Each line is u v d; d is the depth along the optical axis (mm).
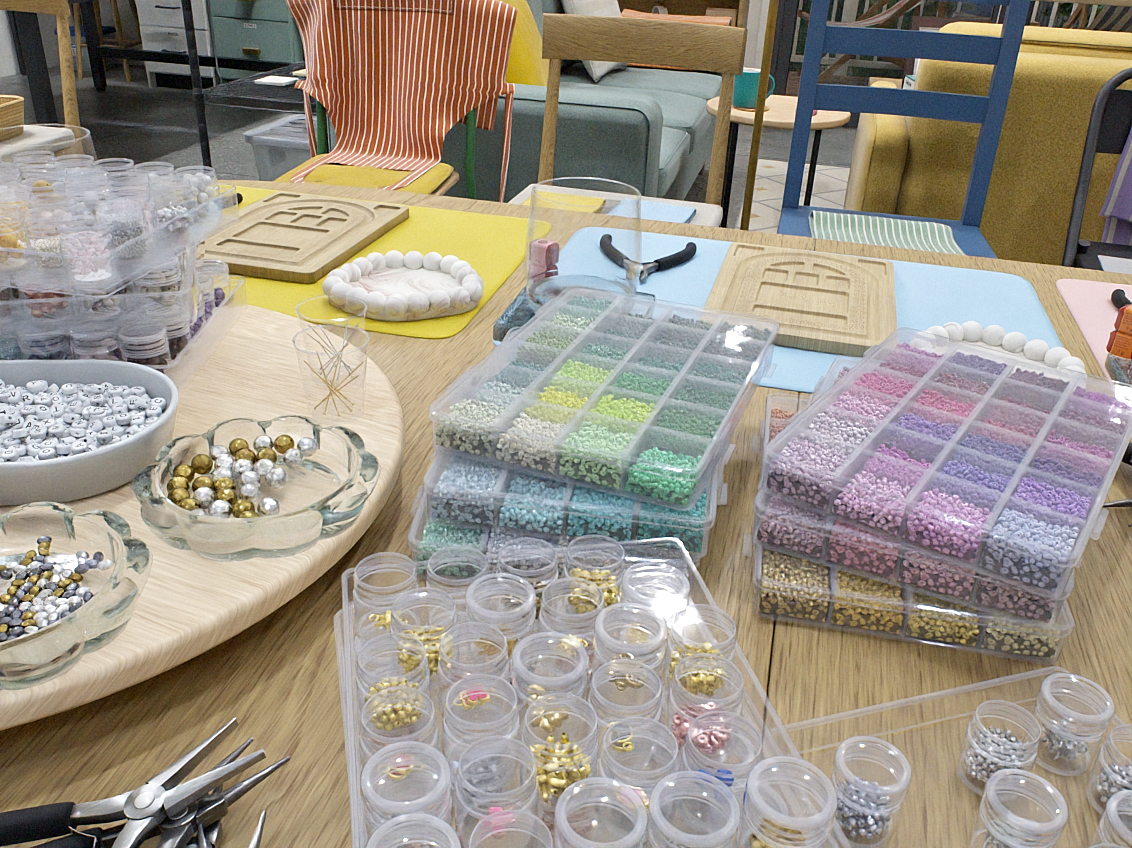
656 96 3285
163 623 363
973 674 409
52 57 5781
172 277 520
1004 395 519
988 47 1924
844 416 479
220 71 5198
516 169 2459
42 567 374
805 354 690
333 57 2209
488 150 2454
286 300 739
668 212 1996
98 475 426
